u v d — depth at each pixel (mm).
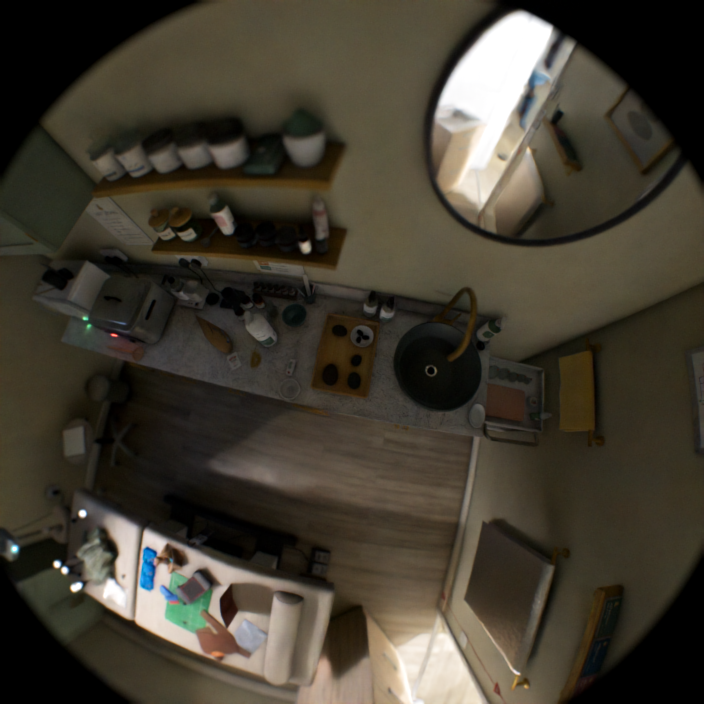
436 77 278
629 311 665
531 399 1109
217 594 975
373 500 1726
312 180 405
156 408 1873
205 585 951
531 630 651
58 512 1038
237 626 932
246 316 830
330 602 988
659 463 491
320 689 892
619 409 686
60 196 458
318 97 346
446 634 1437
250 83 320
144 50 232
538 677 552
